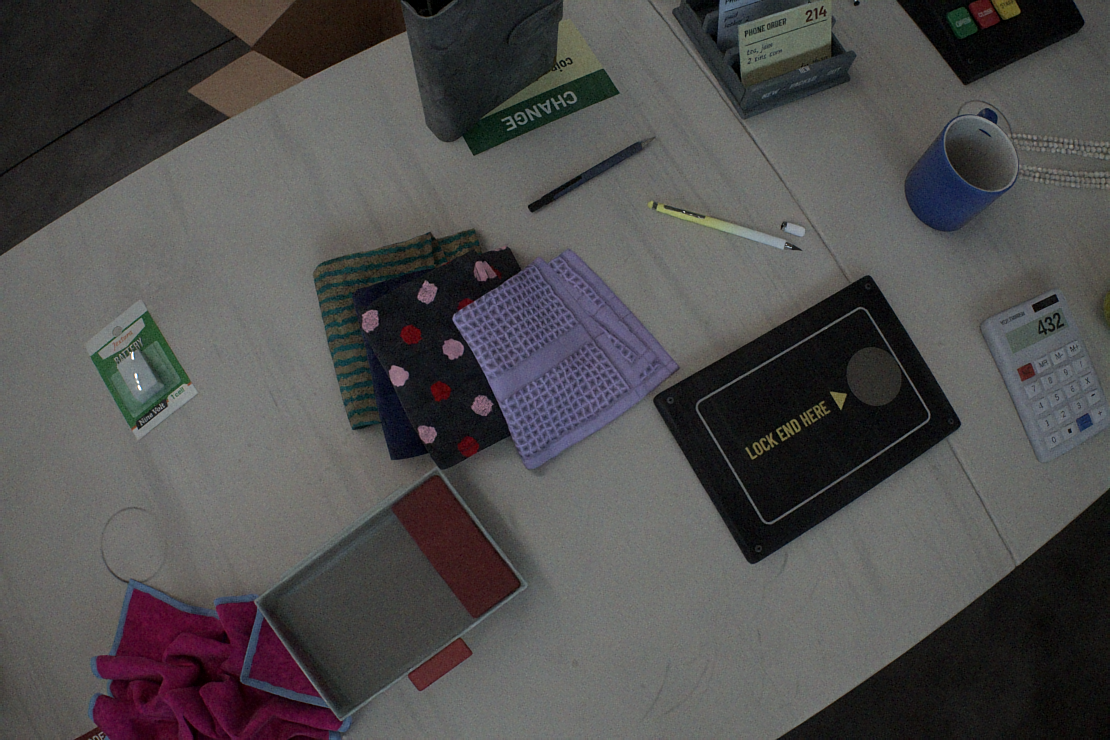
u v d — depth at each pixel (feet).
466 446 2.197
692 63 2.602
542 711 2.129
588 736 2.116
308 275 2.387
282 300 2.366
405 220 2.436
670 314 2.398
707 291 2.418
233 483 2.238
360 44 5.328
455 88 2.241
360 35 5.255
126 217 2.413
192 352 2.320
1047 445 2.302
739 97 2.516
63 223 2.402
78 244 2.387
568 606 2.198
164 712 1.948
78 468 2.224
